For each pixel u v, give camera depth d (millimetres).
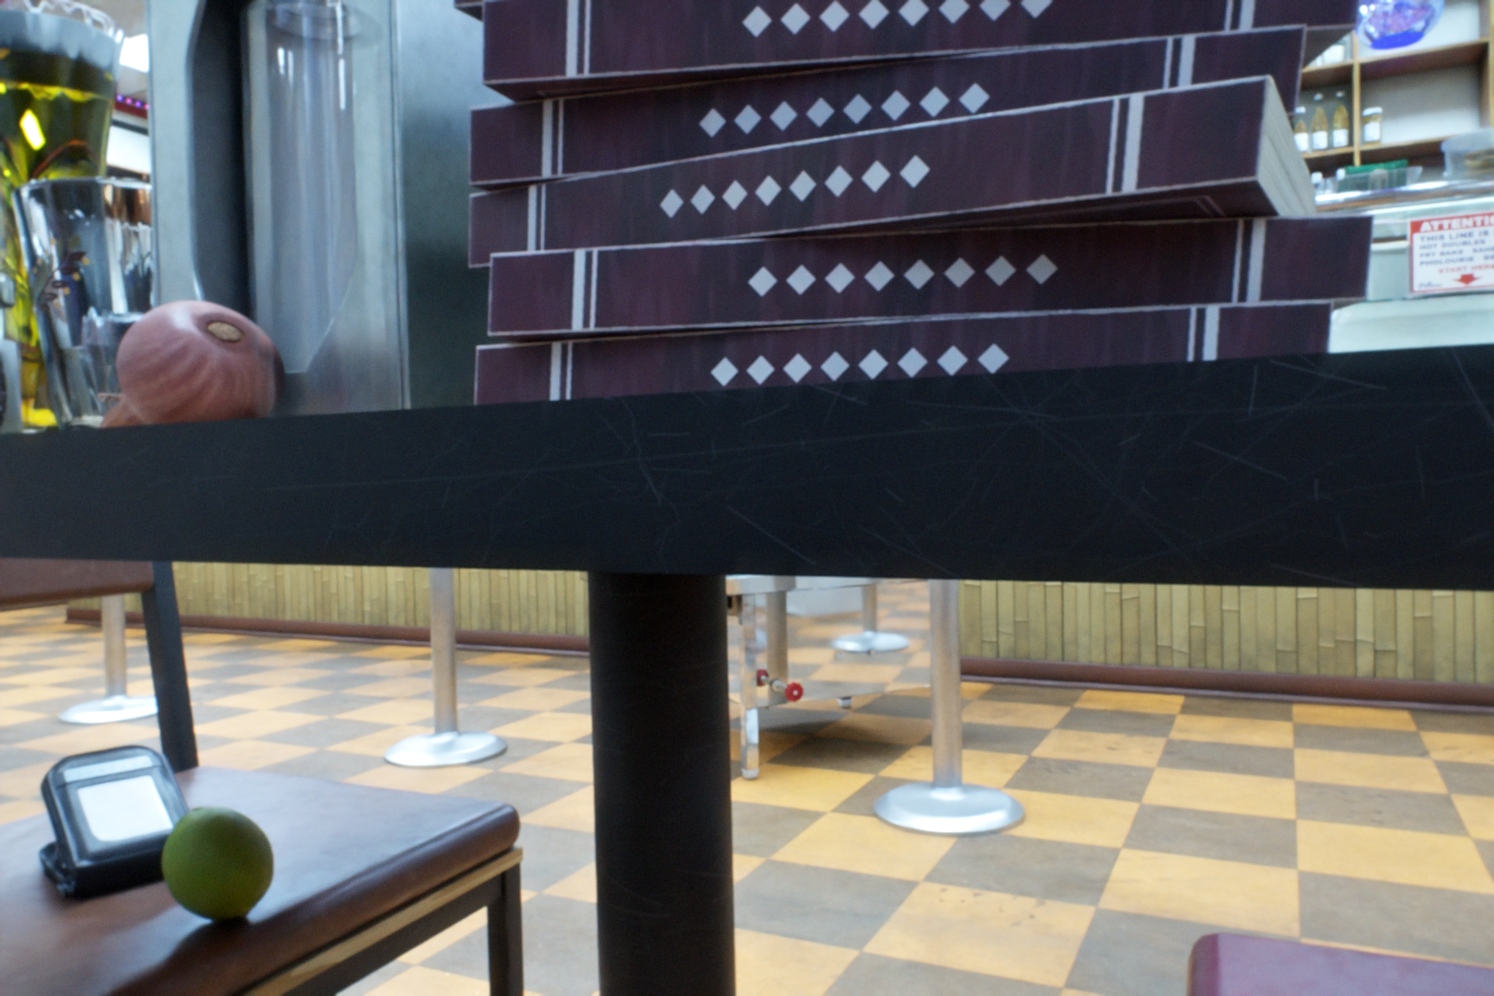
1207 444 143
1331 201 3385
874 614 2743
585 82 262
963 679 3737
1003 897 1849
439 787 2585
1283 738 2874
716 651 572
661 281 253
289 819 865
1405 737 2856
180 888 641
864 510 164
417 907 790
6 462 257
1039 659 3645
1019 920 1754
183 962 618
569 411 187
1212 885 1882
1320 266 229
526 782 2612
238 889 646
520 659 4400
